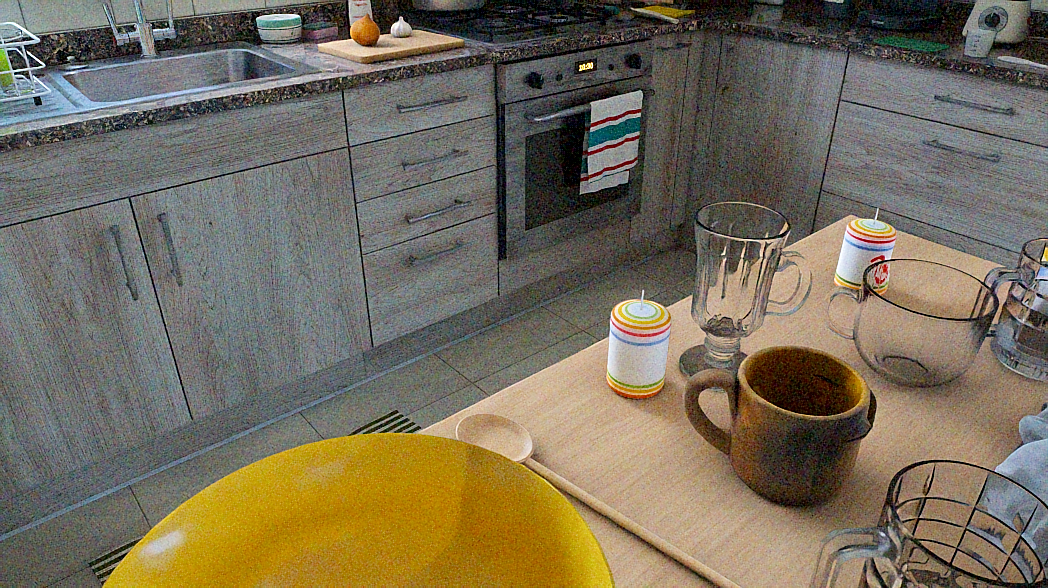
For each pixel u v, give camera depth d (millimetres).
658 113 2447
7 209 1317
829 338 701
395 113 1784
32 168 1319
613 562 467
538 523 396
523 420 592
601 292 2617
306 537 426
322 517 429
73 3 1741
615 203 2412
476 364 2220
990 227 1950
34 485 1541
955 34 2183
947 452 558
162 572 360
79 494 1684
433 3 2111
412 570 432
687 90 2502
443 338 2278
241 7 2004
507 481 407
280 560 418
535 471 533
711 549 476
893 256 859
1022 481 522
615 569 462
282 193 1669
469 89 1902
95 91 1706
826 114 2211
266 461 403
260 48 1876
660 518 500
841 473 494
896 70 2009
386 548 437
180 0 1896
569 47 2020
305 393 2008
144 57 1778
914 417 596
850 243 757
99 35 1782
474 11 2280
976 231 1982
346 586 425
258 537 409
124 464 1732
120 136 1398
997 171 1892
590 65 2094
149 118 1384
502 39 1976
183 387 1689
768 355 538
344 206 1790
